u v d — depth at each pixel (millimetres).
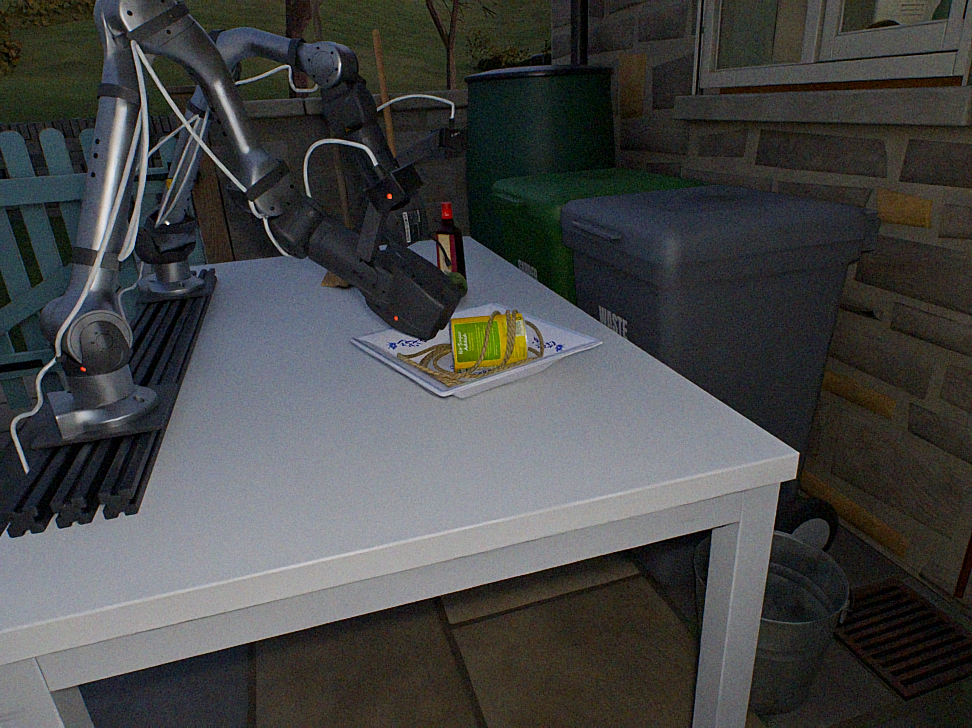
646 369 914
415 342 971
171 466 731
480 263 1550
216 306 1324
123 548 596
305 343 1089
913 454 1525
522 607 1539
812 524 1532
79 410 735
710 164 2057
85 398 748
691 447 711
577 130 2091
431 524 606
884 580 1560
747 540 729
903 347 1505
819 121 1570
